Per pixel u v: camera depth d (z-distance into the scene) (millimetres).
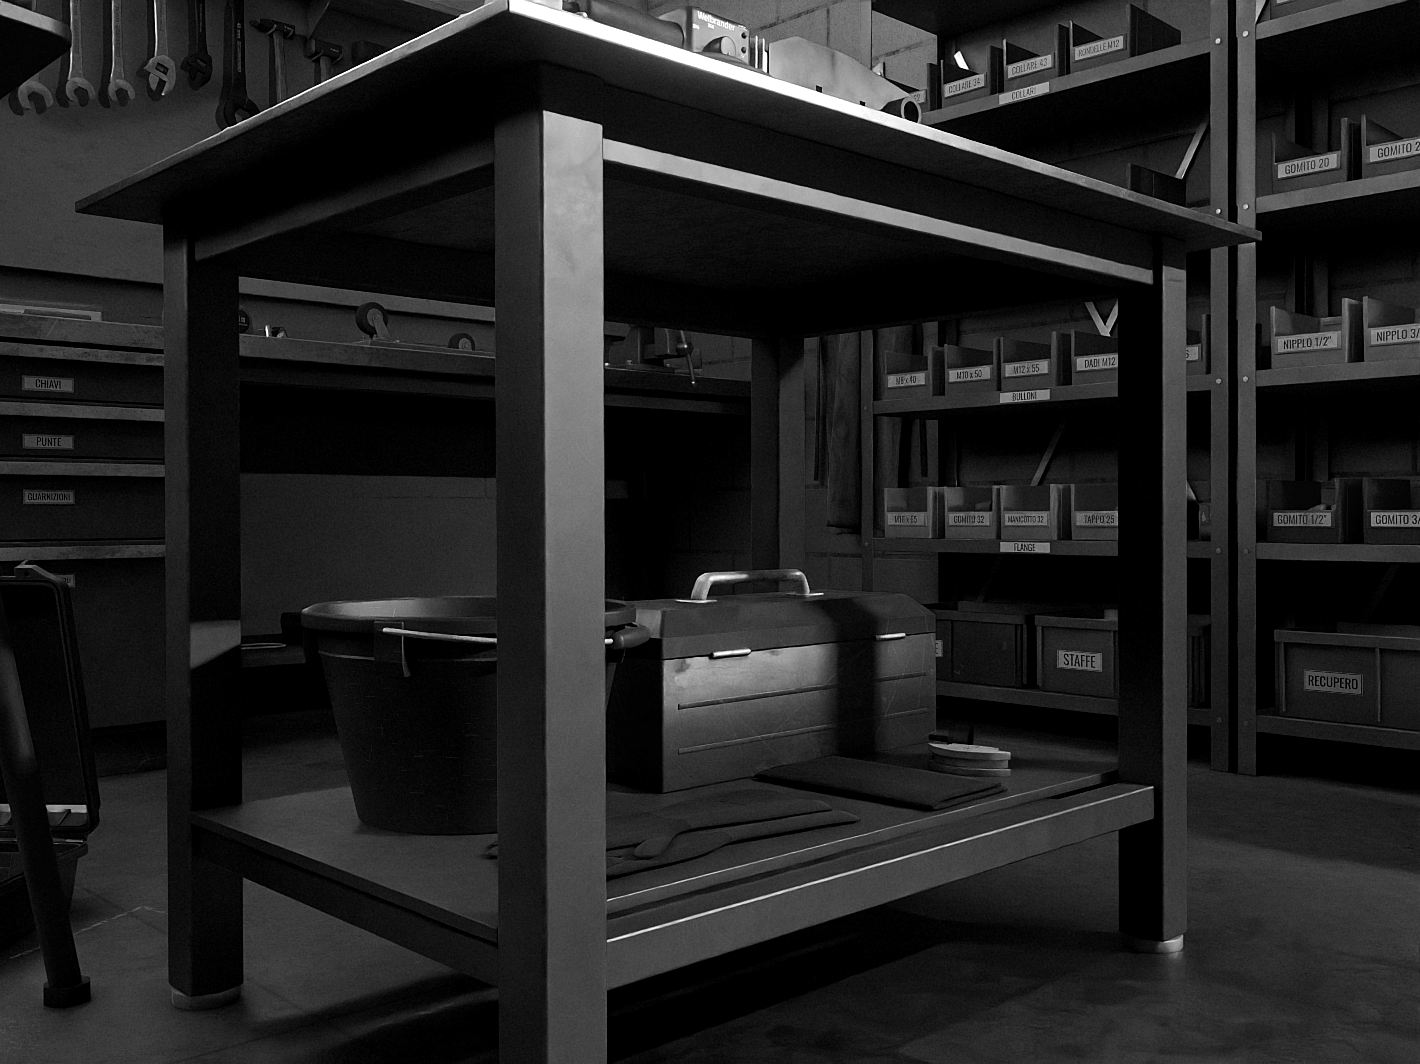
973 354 3333
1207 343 2768
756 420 2076
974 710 3590
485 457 4091
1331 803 2430
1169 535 1605
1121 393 1632
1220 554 2727
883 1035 1359
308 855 1240
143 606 2716
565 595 989
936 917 1755
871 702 1750
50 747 1851
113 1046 1338
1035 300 1729
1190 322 3151
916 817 1385
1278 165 2656
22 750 1358
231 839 1374
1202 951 1615
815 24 3985
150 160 3364
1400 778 2655
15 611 1804
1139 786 1597
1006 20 3508
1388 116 2832
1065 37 3028
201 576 1434
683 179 1083
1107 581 3312
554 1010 983
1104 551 2917
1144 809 1586
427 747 1296
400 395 3802
